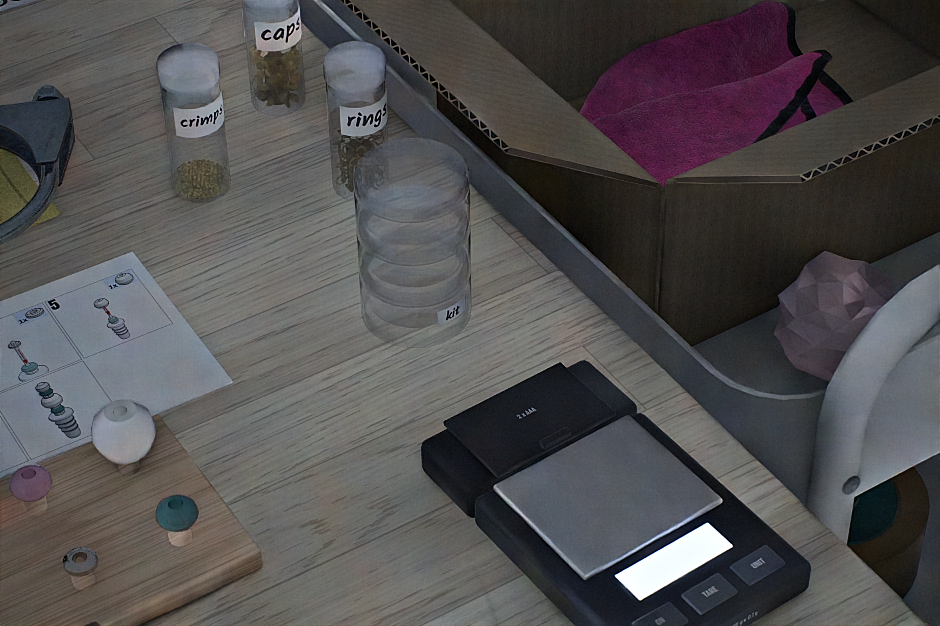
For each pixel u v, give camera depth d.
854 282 0.906
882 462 0.876
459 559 0.717
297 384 0.783
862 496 1.186
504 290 0.822
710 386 0.835
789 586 0.692
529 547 0.701
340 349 0.797
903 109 0.856
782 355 0.946
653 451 0.729
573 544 0.697
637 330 0.870
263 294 0.821
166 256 0.839
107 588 0.696
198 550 0.708
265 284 0.826
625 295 0.868
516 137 0.831
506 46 1.038
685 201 0.885
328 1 1.106
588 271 0.888
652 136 1.025
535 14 1.036
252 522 0.731
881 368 0.796
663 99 1.047
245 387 0.782
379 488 0.742
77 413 0.772
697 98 1.047
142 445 0.719
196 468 0.737
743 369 0.939
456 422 0.740
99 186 0.874
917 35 1.113
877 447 0.866
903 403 0.858
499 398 0.749
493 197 0.941
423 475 0.747
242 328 0.807
